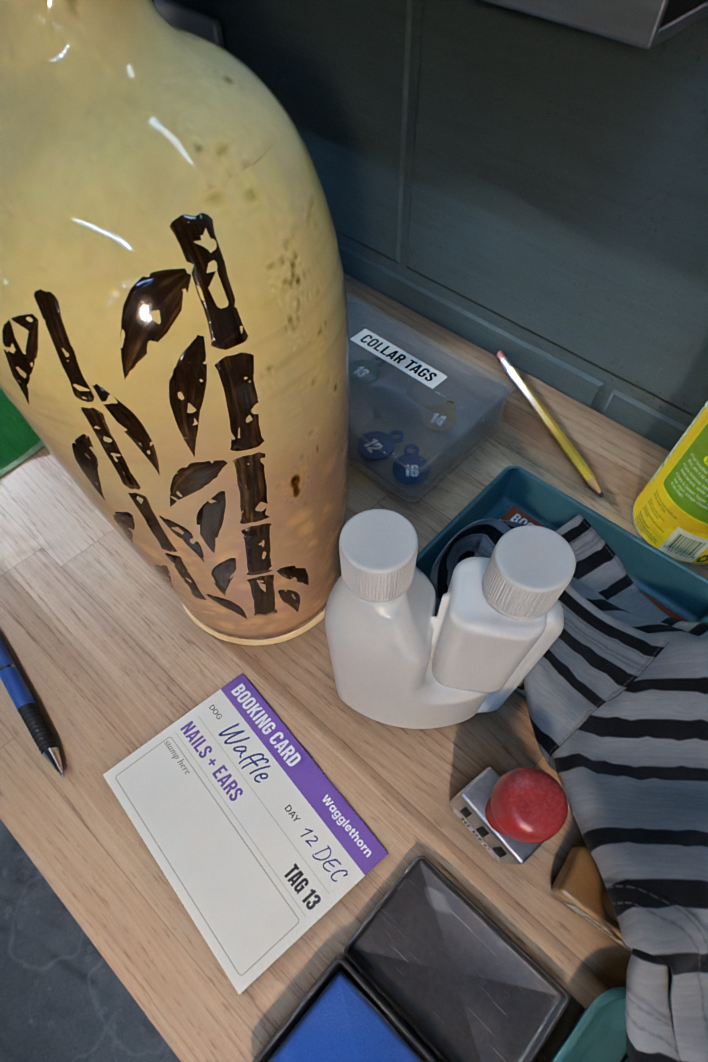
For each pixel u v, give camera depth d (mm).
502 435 369
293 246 129
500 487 318
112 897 238
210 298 121
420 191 364
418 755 268
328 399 170
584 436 369
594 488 342
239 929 231
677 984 161
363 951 226
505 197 328
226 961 225
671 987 160
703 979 165
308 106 378
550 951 229
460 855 246
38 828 251
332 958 228
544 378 399
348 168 390
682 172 263
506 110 296
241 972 223
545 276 345
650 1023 162
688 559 316
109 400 133
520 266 352
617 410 376
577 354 367
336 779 262
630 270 308
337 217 428
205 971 225
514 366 392
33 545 325
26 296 116
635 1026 164
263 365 138
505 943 228
